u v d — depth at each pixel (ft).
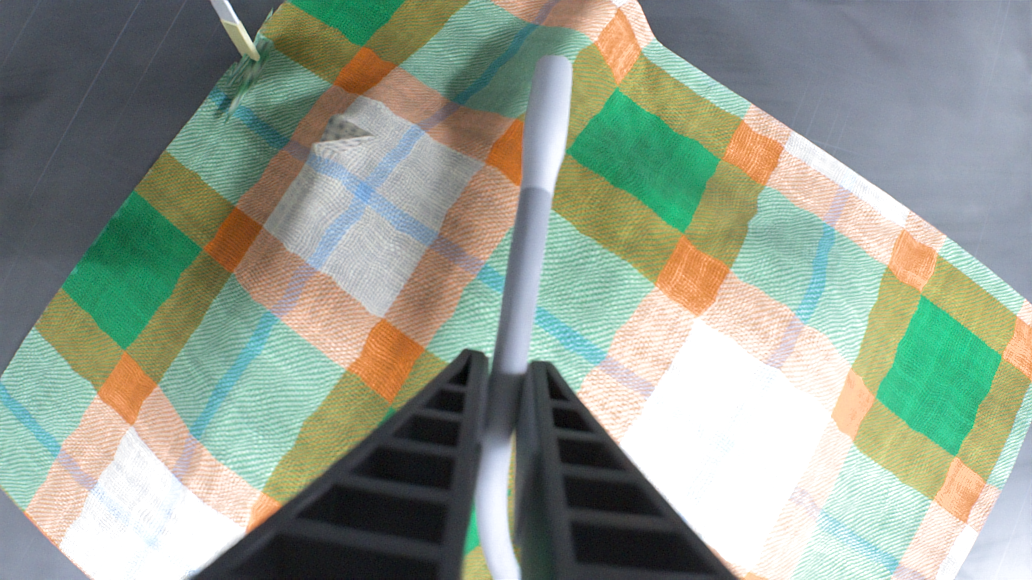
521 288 0.407
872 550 0.613
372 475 0.286
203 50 0.693
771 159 0.692
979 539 0.622
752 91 0.713
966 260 0.682
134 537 0.579
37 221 0.644
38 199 0.649
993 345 0.664
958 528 0.620
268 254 0.604
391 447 0.287
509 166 0.595
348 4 0.707
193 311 0.621
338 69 0.688
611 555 0.258
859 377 0.625
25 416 0.598
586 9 0.680
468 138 0.620
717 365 0.594
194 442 0.562
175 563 0.577
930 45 0.743
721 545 0.556
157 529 0.581
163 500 0.581
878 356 0.639
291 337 0.579
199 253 0.640
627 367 0.589
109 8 0.700
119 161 0.663
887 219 0.686
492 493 0.426
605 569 0.224
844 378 0.611
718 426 0.582
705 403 0.586
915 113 0.721
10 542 0.572
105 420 0.603
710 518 0.563
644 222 0.602
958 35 0.750
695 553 0.243
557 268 0.592
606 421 0.579
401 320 0.581
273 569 0.213
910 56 0.737
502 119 0.618
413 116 0.638
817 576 0.593
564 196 0.600
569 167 0.610
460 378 0.402
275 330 0.578
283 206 0.620
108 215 0.650
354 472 0.266
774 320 0.602
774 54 0.724
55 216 0.647
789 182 0.685
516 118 0.616
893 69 0.731
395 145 0.619
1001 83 0.740
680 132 0.690
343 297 0.590
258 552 0.201
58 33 0.692
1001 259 0.690
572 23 0.675
